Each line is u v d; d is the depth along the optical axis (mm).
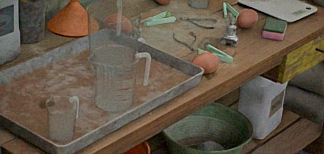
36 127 1897
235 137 2944
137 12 2543
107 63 2212
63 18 2360
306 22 2572
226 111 2973
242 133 2905
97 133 1853
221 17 2558
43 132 1880
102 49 2286
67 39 2334
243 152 2951
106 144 1861
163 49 2323
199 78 2133
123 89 2090
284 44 2414
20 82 2082
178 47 2342
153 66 2217
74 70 2162
